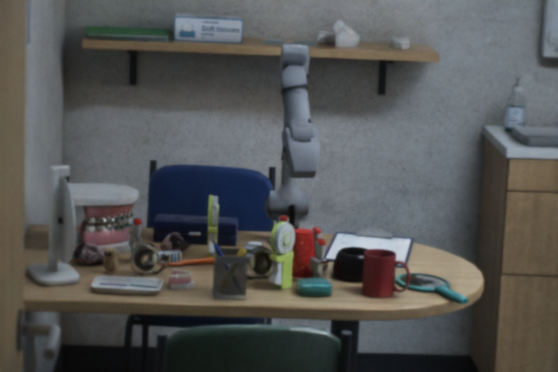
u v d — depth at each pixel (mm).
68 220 3534
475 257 5259
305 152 3615
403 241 4105
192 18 4855
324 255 3924
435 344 5311
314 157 3617
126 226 3896
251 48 4821
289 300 3512
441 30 5099
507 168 4788
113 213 3842
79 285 3551
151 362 5254
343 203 5193
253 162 5147
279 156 5148
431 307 3536
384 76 5103
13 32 2185
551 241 4823
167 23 5038
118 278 3580
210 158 5135
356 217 5206
